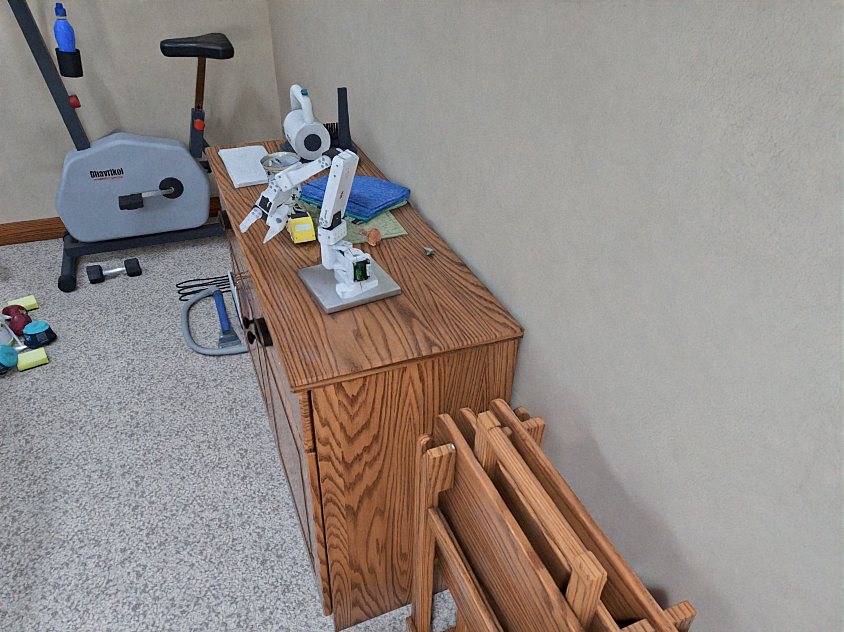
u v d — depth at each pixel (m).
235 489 1.798
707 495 0.801
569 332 1.022
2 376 2.176
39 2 2.495
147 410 2.054
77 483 1.806
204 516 1.722
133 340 2.358
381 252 1.340
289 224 1.366
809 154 0.583
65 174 2.527
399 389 1.104
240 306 2.076
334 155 1.076
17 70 2.586
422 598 1.171
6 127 2.679
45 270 2.750
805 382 0.635
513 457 0.808
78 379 2.171
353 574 1.364
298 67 2.484
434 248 1.361
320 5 2.006
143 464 1.867
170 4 2.660
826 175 0.572
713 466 0.780
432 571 1.132
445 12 1.204
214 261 2.853
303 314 1.142
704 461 0.793
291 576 1.581
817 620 0.686
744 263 0.673
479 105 1.152
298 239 1.345
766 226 0.640
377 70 1.630
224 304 2.441
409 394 1.121
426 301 1.188
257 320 1.263
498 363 1.169
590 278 0.938
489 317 1.149
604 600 0.813
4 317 2.364
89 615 1.492
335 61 1.978
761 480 0.714
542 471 0.900
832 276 0.586
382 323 1.125
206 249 2.942
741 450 0.732
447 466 0.944
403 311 1.158
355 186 1.556
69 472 1.838
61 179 2.541
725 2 0.634
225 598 1.530
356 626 1.480
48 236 2.966
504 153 1.101
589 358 0.984
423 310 1.163
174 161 2.655
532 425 0.978
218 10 2.738
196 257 2.878
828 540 0.651
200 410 2.059
